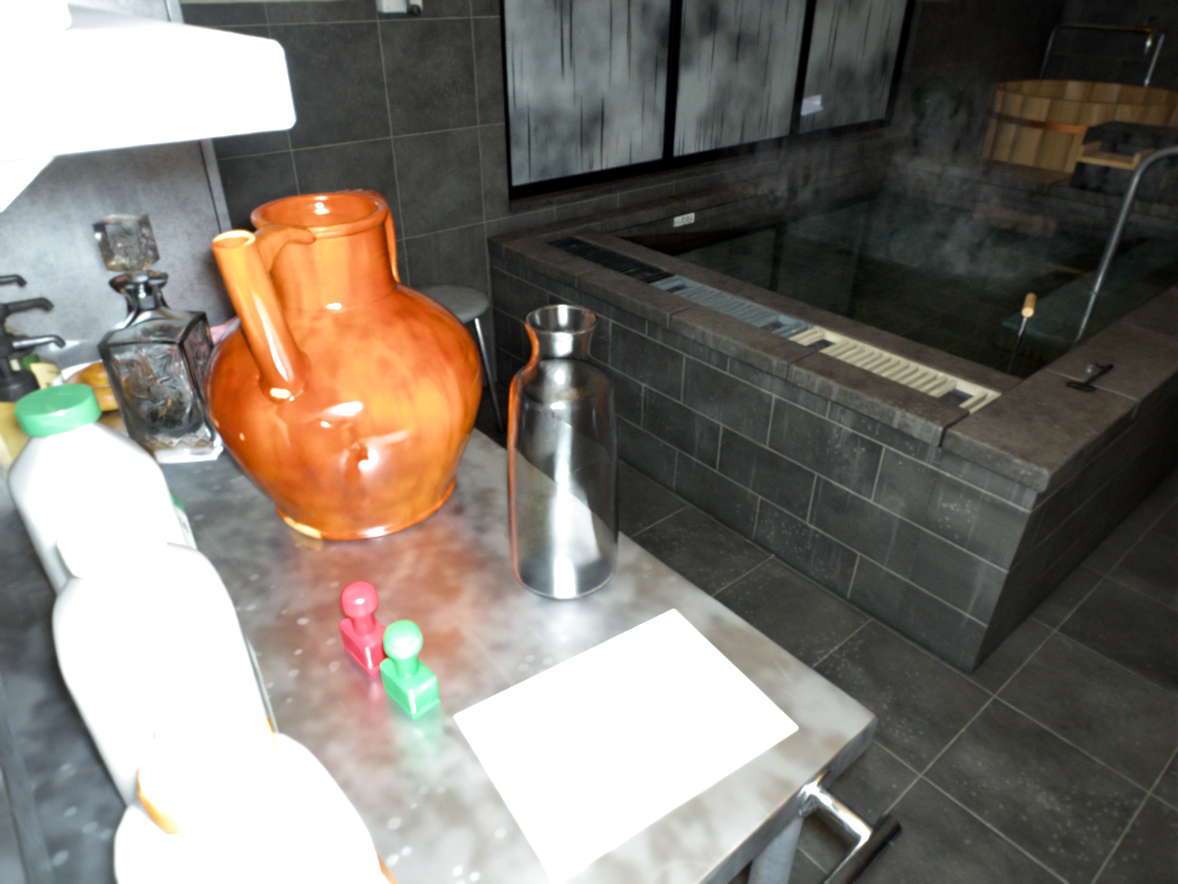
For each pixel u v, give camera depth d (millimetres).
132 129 176
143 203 1103
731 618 681
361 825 349
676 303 2124
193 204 1145
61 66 164
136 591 429
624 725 583
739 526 2145
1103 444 1661
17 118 162
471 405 748
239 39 193
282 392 650
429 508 794
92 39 190
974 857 1374
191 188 1135
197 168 1130
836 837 1403
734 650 650
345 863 325
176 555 469
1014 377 1806
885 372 1827
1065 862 1367
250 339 618
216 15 1876
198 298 1203
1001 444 1510
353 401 660
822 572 1963
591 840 506
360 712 593
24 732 575
